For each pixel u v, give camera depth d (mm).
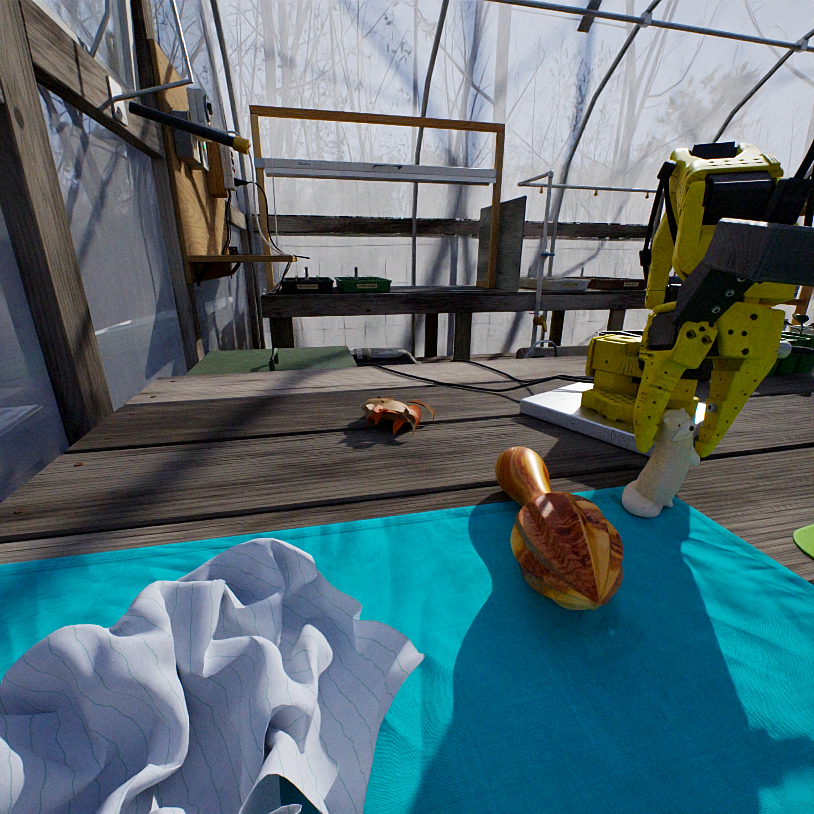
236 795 129
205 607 154
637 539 258
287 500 301
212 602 156
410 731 152
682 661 178
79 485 320
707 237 256
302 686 151
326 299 2131
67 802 119
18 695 131
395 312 2230
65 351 611
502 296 2333
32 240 558
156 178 1126
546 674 173
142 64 1040
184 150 1158
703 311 239
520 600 211
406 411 425
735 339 245
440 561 239
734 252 190
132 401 513
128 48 987
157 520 278
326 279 2629
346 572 230
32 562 236
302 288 2134
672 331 258
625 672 174
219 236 1687
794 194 176
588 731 152
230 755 139
